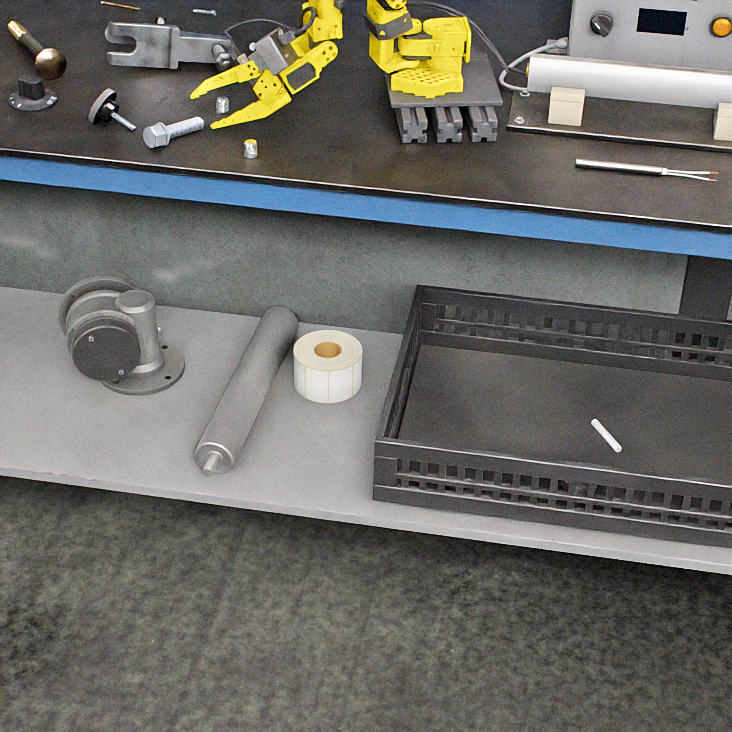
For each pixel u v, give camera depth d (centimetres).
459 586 230.6
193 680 214.4
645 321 232.2
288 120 182.6
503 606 227.4
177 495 214.9
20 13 206.5
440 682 215.0
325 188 171.0
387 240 247.5
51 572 231.3
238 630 222.4
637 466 218.7
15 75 191.1
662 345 234.3
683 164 175.7
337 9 172.6
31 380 234.4
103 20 205.2
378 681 214.9
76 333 225.8
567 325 251.2
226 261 255.8
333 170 172.9
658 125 181.7
